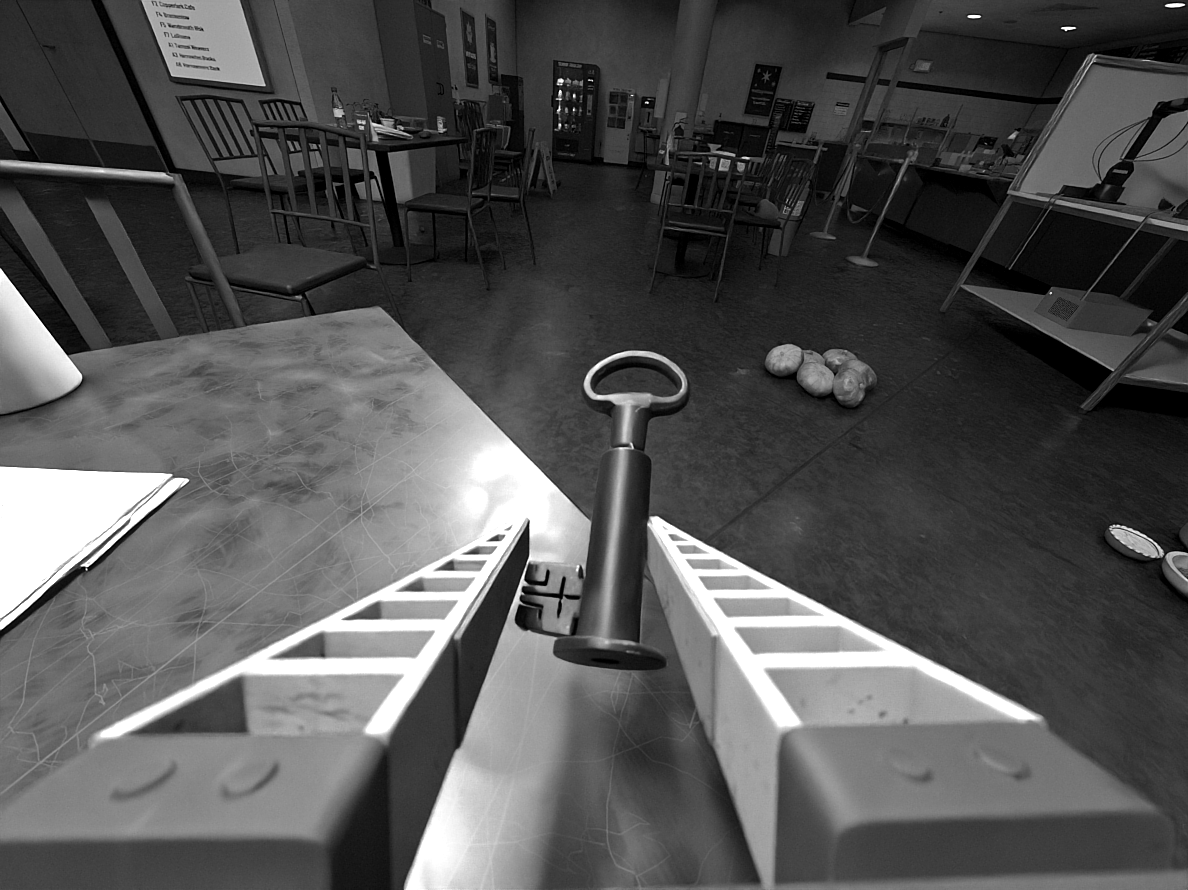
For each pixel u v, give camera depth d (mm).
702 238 4468
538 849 161
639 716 201
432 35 5008
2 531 236
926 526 1357
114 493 266
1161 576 1279
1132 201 2670
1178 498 1606
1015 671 996
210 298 2209
